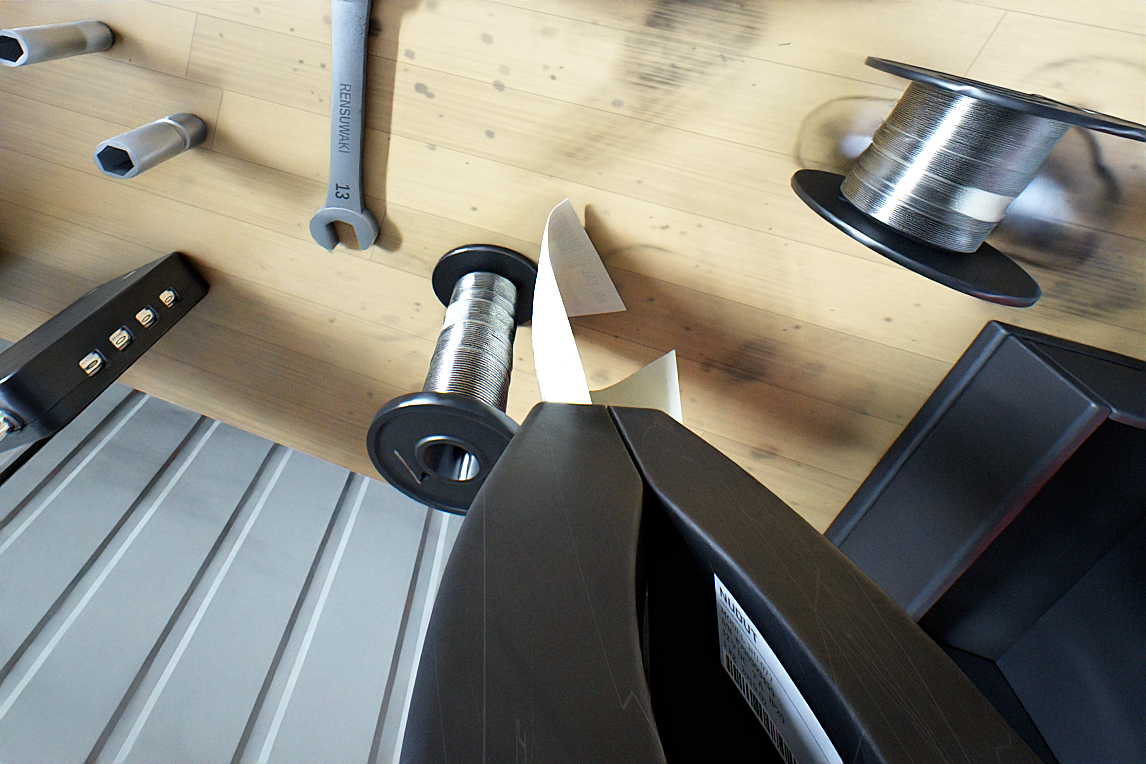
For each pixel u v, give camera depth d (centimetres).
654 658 5.7
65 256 20.0
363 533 24.9
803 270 14.1
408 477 10.8
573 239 15.1
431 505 10.8
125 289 16.3
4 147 19.4
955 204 9.4
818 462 15.3
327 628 21.3
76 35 15.9
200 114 17.2
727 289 14.7
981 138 9.2
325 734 18.5
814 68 13.0
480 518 5.5
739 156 13.8
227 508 24.8
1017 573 14.1
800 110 13.3
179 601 21.2
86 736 17.5
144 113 17.7
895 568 13.3
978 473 12.3
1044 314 13.1
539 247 15.7
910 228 9.8
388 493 26.9
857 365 14.4
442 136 15.5
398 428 10.6
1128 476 13.0
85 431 27.0
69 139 18.7
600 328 15.8
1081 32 11.7
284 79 16.2
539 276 13.6
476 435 10.2
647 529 6.3
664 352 15.6
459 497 10.7
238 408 19.9
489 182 15.5
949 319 13.6
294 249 17.6
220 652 20.0
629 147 14.4
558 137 14.8
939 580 12.3
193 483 25.6
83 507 23.7
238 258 18.2
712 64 13.5
